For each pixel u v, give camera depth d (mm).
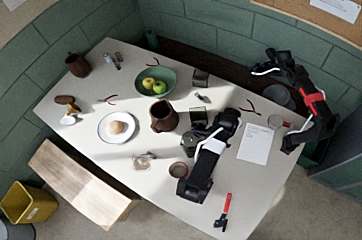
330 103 1341
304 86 663
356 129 1045
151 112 1019
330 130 624
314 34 982
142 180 1035
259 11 1095
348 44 865
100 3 1354
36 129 1500
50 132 1645
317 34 967
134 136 1150
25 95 1274
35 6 979
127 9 1599
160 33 1889
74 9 1218
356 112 1156
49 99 1367
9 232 1295
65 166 1435
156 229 1557
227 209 895
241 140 1055
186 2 1363
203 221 902
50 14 1098
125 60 1412
